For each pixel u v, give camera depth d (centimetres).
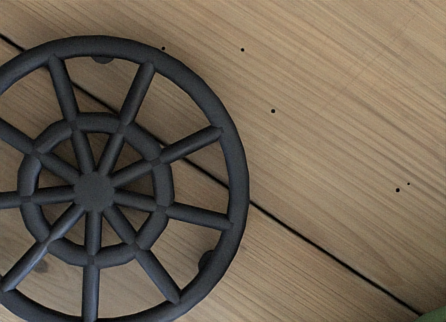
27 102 41.5
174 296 40.8
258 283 42.8
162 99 41.5
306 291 42.8
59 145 41.8
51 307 42.9
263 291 42.8
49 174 42.0
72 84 41.7
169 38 41.1
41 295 42.8
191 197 42.2
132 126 39.7
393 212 42.3
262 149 41.9
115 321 41.1
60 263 42.6
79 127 39.7
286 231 42.5
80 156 39.9
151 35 41.1
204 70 41.3
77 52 39.2
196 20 41.0
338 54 41.2
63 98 39.5
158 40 41.1
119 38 39.3
